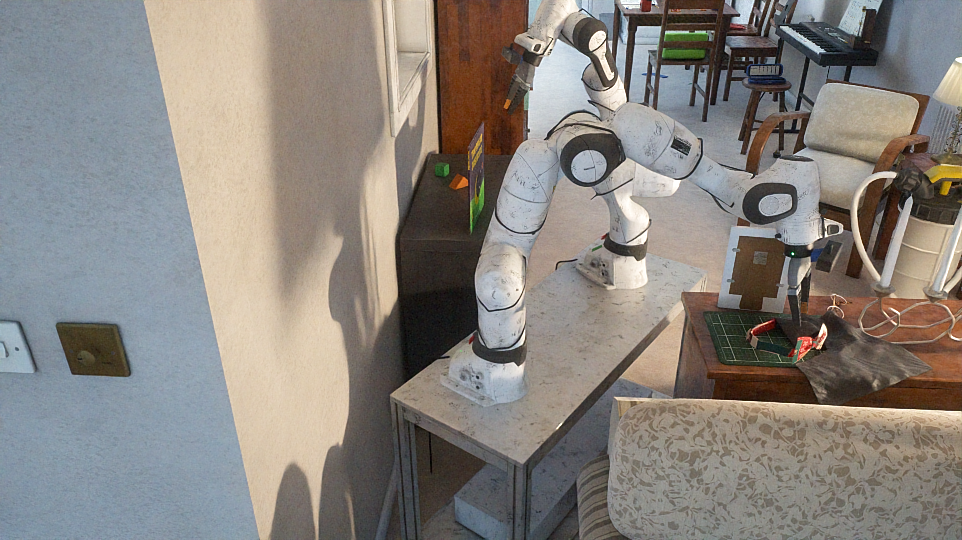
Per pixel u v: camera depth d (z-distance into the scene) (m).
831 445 1.258
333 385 1.609
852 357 1.642
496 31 3.038
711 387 1.658
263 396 1.179
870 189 3.331
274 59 1.185
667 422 1.288
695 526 1.310
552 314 2.073
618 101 2.314
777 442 1.264
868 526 1.266
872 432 1.265
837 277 3.558
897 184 2.870
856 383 1.584
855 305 1.843
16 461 1.141
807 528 1.279
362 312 1.872
